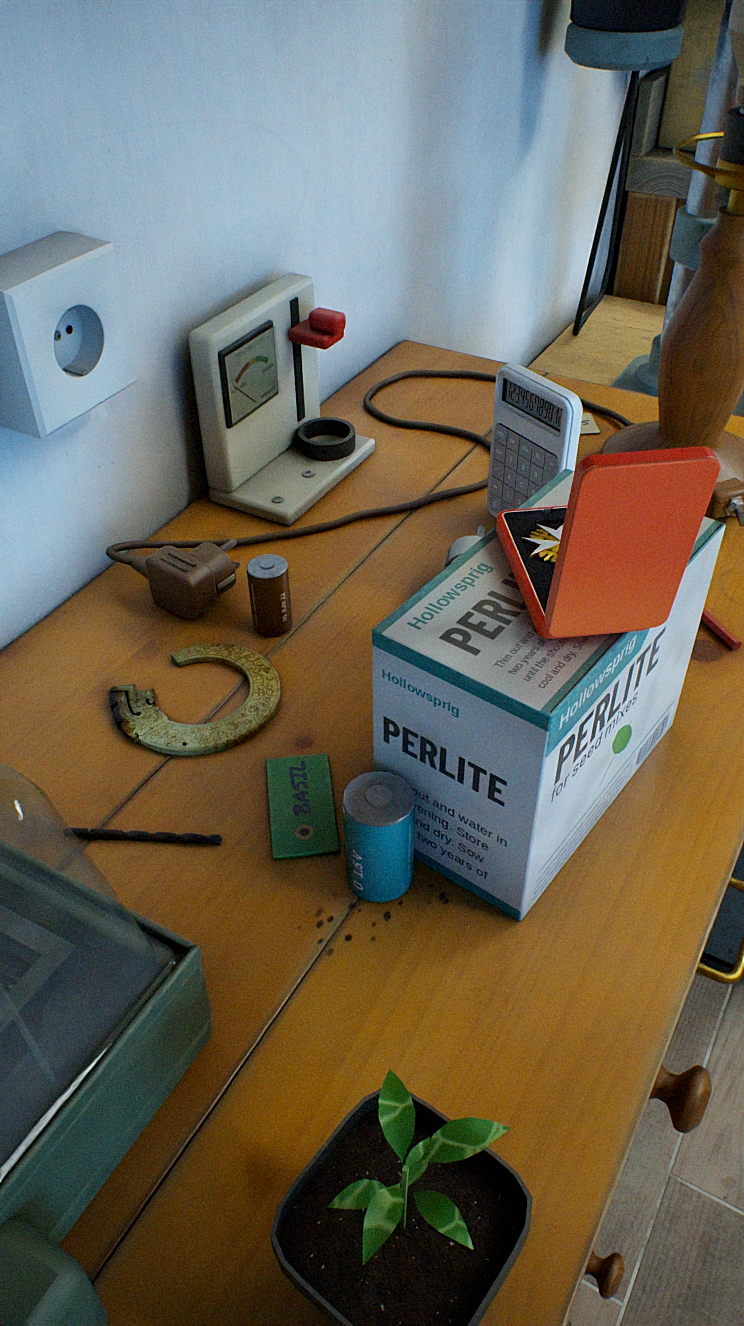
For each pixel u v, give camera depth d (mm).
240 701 603
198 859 515
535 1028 444
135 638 648
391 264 927
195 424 747
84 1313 329
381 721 466
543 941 477
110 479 684
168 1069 404
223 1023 447
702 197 1041
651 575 394
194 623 659
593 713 438
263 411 754
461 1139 292
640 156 1378
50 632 653
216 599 678
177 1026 399
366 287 901
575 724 422
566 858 507
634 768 549
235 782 554
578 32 989
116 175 601
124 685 607
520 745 413
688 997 1415
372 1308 314
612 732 478
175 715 594
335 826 527
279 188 743
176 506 759
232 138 680
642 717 515
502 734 416
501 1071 429
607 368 1296
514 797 434
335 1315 304
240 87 671
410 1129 306
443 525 742
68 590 684
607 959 469
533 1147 405
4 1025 362
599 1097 420
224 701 603
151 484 725
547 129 1139
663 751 569
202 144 657
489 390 905
